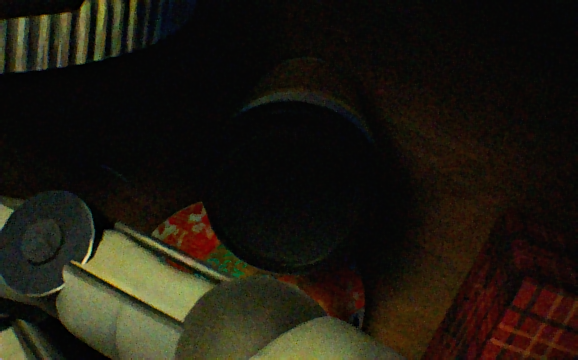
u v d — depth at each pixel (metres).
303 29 0.440
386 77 0.446
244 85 0.453
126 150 0.470
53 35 0.270
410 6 0.432
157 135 0.466
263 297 0.128
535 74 0.439
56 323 0.170
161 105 0.460
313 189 0.354
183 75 0.453
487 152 0.456
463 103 0.448
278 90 0.374
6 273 0.143
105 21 0.280
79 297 0.138
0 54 0.260
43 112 0.466
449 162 0.460
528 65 0.438
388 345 0.503
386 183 0.467
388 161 0.462
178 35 0.445
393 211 0.472
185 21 0.327
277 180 0.354
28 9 0.182
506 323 0.412
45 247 0.142
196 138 0.465
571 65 0.436
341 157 0.347
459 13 0.431
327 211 0.357
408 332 0.499
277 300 0.128
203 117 0.461
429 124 0.453
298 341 0.121
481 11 0.430
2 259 0.145
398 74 0.445
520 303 0.407
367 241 0.480
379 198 0.361
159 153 0.470
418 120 0.453
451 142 0.456
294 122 0.346
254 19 0.440
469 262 0.480
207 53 0.448
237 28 0.442
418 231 0.475
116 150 0.471
